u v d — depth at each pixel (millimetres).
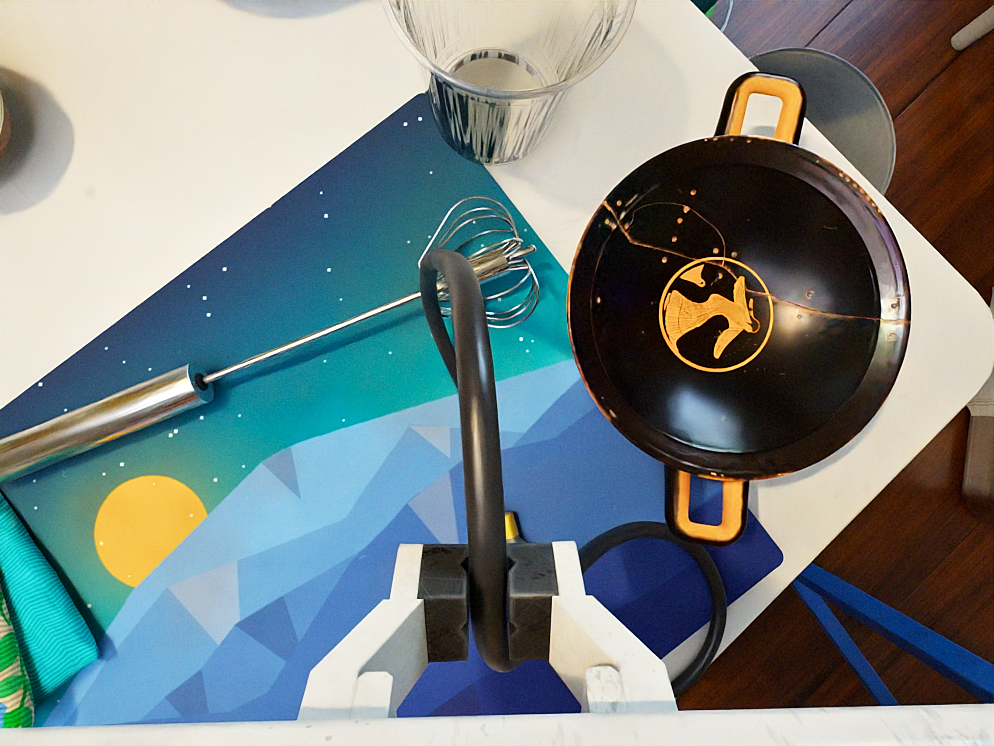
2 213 358
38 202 359
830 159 368
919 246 368
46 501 353
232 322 357
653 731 93
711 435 316
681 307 338
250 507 355
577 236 364
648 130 366
